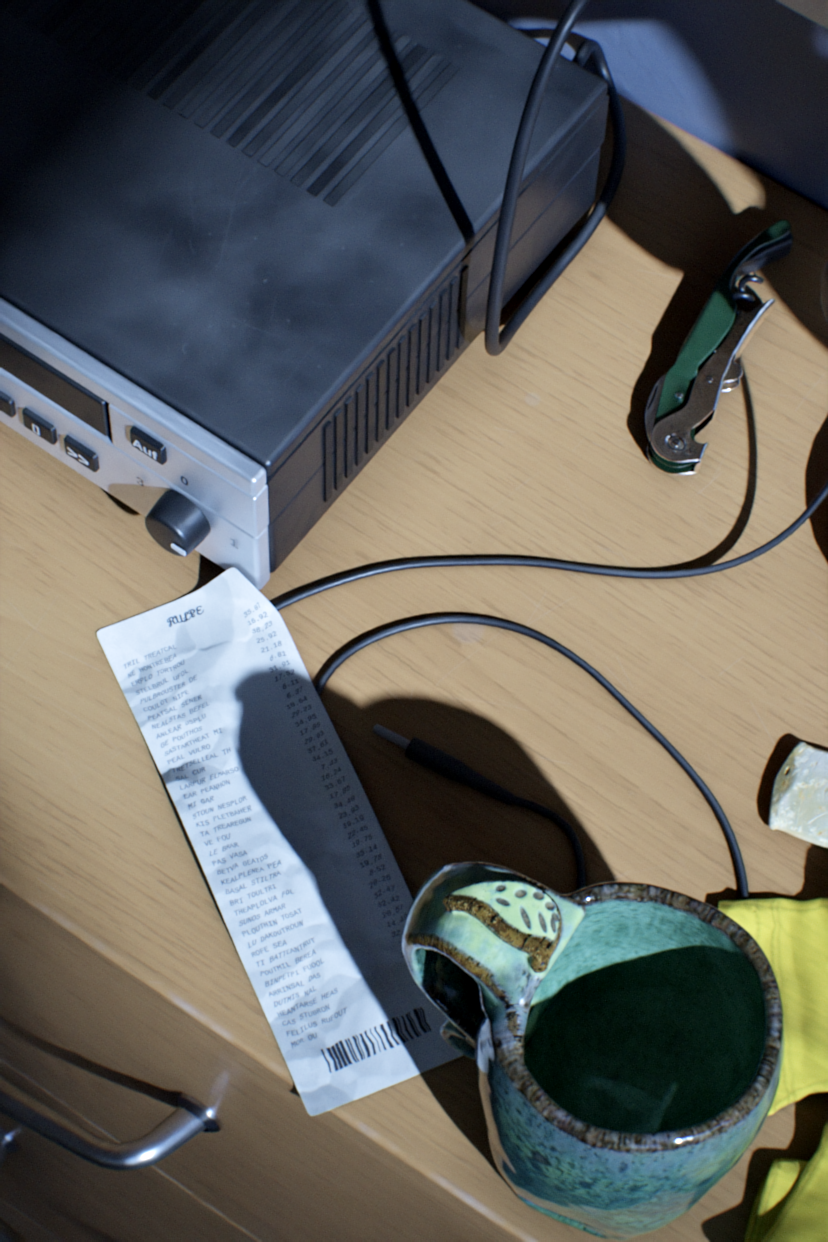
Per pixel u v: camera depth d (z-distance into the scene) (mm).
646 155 1290
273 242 1162
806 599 1192
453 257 1162
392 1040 1103
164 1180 1355
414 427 1225
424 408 1229
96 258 1157
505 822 1145
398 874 1130
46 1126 1229
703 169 1287
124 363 1135
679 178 1284
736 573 1196
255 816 1142
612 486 1214
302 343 1141
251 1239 1340
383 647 1179
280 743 1158
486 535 1202
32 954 1221
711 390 1222
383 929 1123
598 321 1250
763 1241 1057
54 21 1210
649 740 1162
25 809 1145
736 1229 1073
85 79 1197
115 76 1198
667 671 1176
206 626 1180
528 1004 1000
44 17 1211
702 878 1136
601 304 1254
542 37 1315
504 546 1200
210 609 1183
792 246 1269
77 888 1130
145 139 1184
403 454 1219
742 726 1165
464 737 1162
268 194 1172
